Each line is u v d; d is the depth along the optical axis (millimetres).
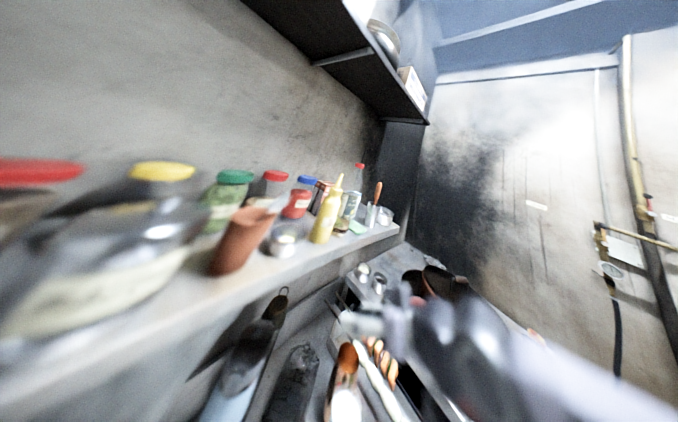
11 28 332
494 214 1381
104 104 379
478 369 191
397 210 1489
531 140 1441
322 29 493
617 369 916
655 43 1284
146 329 251
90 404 316
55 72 351
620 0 1226
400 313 259
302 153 684
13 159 308
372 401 655
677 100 1149
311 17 465
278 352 686
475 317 214
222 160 501
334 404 511
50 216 363
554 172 1316
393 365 682
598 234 1042
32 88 342
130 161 403
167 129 430
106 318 238
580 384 176
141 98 404
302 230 471
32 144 346
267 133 577
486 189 1458
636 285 1060
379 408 648
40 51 344
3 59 330
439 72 2189
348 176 922
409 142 1608
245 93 525
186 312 272
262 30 551
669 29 1285
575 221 1201
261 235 356
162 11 419
